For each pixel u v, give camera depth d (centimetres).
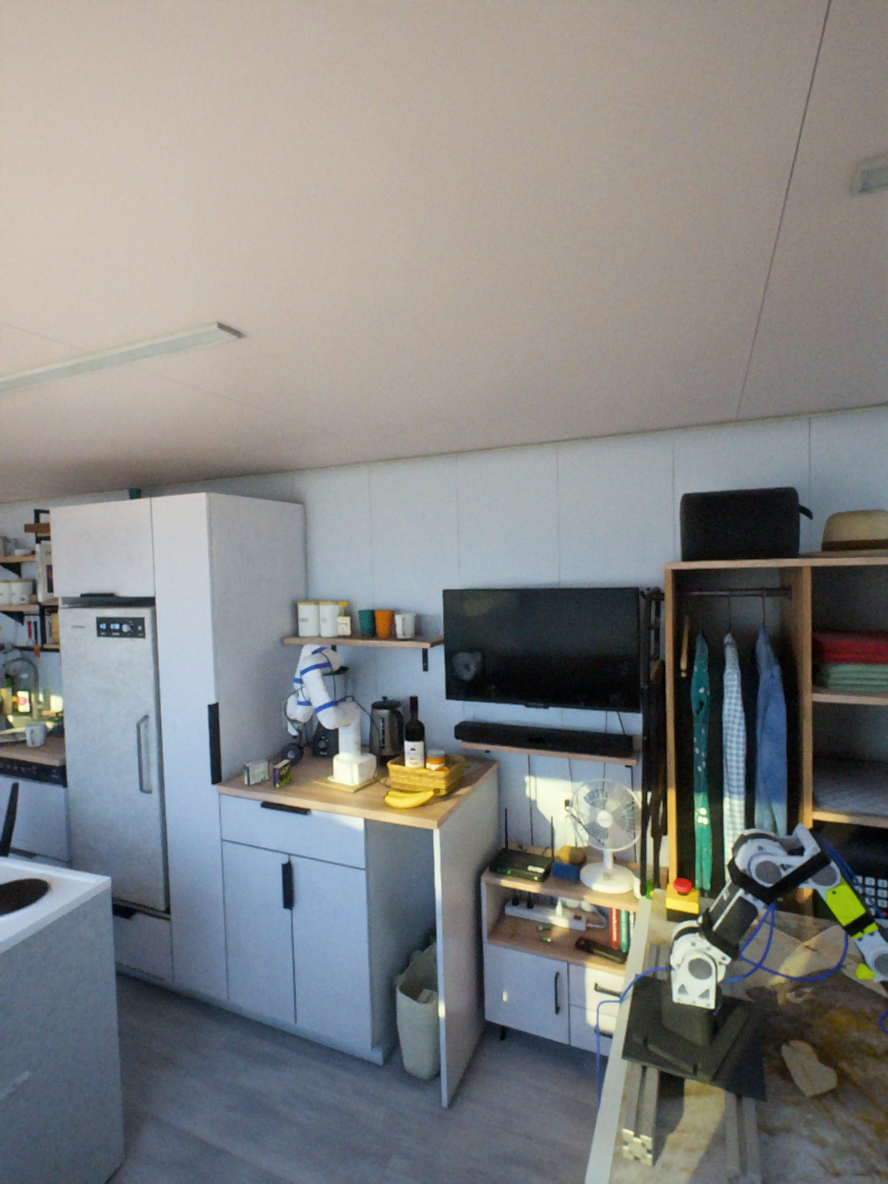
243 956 217.5
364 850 194.4
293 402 158.4
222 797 218.0
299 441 207.2
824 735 190.0
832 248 86.5
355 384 144.4
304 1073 201.3
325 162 65.1
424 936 233.9
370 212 74.5
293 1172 168.4
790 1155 82.7
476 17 48.3
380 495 251.9
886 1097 91.1
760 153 65.6
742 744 153.7
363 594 257.5
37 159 63.3
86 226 75.7
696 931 98.6
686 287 97.7
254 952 215.3
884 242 85.3
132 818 236.7
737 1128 82.7
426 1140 176.6
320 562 265.7
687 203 74.5
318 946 203.5
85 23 47.8
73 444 201.5
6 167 64.4
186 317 103.6
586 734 208.7
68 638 247.3
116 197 70.0
